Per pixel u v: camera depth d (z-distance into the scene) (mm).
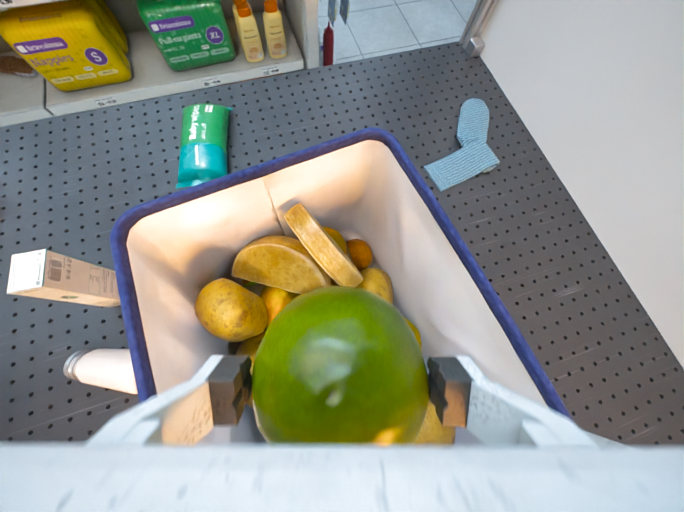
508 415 75
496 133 553
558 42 461
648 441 388
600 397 403
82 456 51
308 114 545
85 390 375
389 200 307
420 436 267
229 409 88
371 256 410
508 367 219
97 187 473
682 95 344
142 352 180
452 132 548
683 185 366
